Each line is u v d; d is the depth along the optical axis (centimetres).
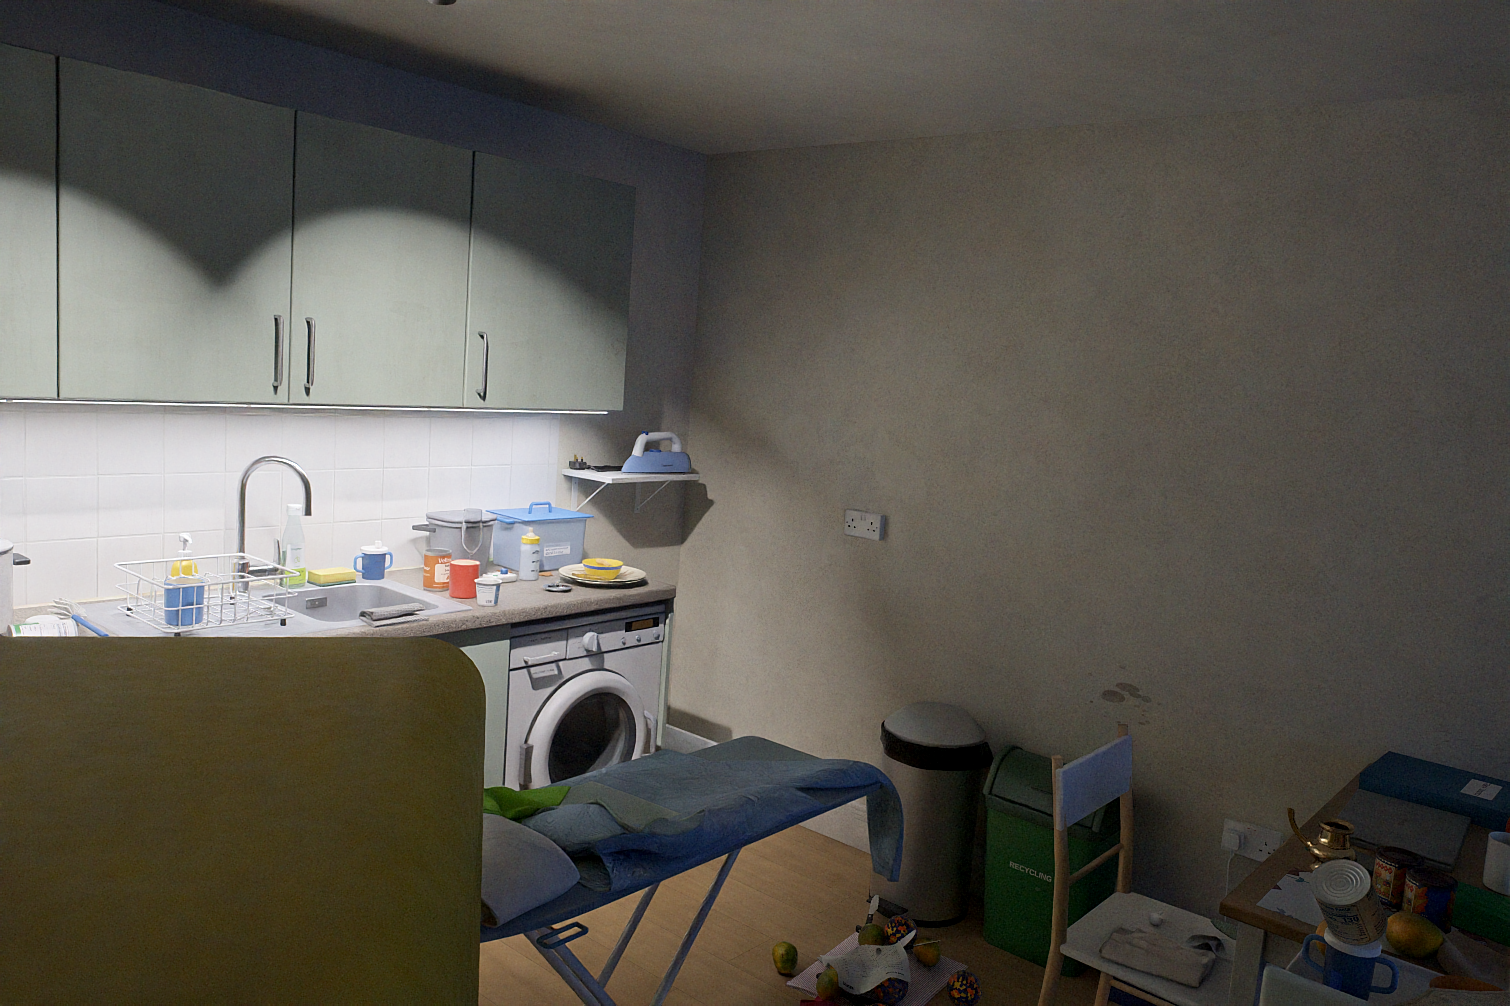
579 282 338.2
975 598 352.0
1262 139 291.4
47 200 230.5
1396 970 162.2
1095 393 323.7
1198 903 311.4
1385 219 274.2
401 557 340.6
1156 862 318.5
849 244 376.6
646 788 198.1
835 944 319.0
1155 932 244.9
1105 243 319.7
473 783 89.6
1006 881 319.7
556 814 174.4
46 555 267.5
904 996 287.8
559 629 323.4
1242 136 294.6
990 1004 294.4
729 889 347.2
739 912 333.3
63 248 233.9
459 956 65.6
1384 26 221.0
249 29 286.7
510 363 323.2
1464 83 254.8
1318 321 284.9
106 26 262.3
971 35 247.0
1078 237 324.8
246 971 53.2
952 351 353.2
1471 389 264.3
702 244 419.5
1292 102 282.1
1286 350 290.1
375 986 53.8
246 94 288.3
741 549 414.0
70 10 256.4
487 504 361.9
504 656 303.2
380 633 271.1
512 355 323.3
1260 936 195.7
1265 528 295.4
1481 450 263.6
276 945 55.6
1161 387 311.3
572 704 321.0
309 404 281.2
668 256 408.1
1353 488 281.5
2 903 58.1
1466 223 263.4
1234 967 198.8
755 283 403.8
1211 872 308.7
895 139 363.1
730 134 375.7
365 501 328.9
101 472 274.0
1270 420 293.4
